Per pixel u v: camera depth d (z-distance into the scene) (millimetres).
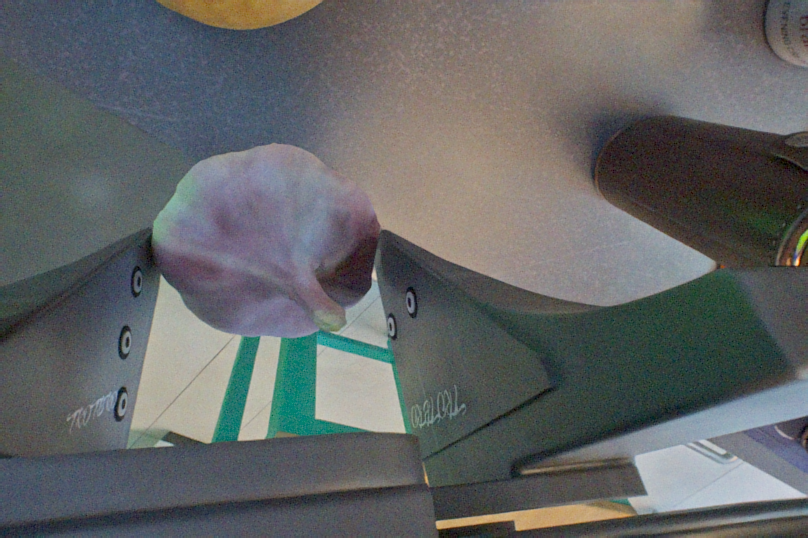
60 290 81
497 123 234
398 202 248
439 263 109
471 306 85
